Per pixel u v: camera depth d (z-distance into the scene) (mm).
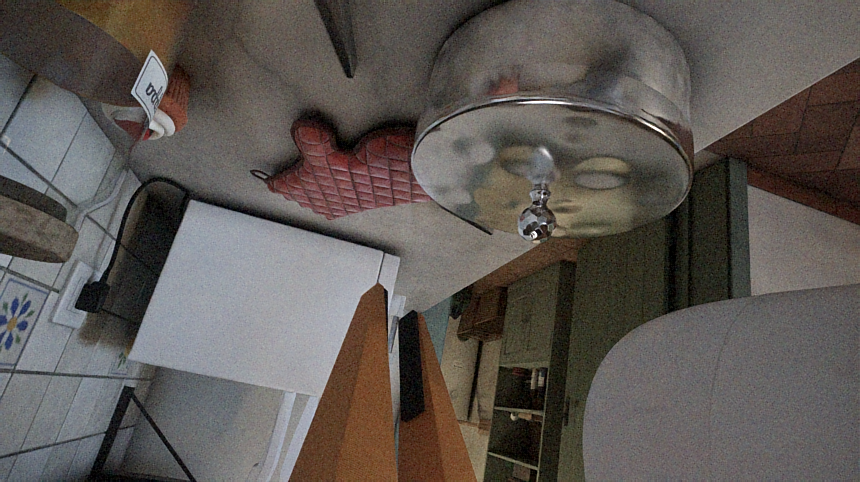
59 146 530
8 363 547
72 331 676
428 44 366
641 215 368
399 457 103
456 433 105
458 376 4906
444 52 343
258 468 915
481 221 439
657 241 2087
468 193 383
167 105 432
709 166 1956
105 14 279
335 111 475
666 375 109
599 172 321
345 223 773
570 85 267
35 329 581
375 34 367
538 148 305
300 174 574
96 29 280
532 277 3663
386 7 340
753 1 284
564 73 270
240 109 505
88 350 740
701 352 106
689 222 1974
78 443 800
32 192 263
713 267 1796
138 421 1096
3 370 546
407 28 355
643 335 127
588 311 2685
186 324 709
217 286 736
